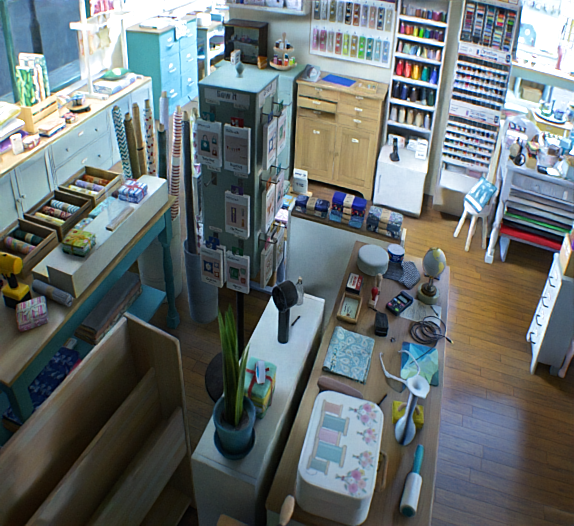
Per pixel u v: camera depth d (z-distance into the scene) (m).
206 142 2.039
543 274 3.856
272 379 1.539
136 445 1.864
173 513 2.146
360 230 2.483
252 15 4.621
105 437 1.652
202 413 2.674
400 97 4.364
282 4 4.368
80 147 4.344
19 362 1.771
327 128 4.446
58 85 4.913
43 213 2.528
